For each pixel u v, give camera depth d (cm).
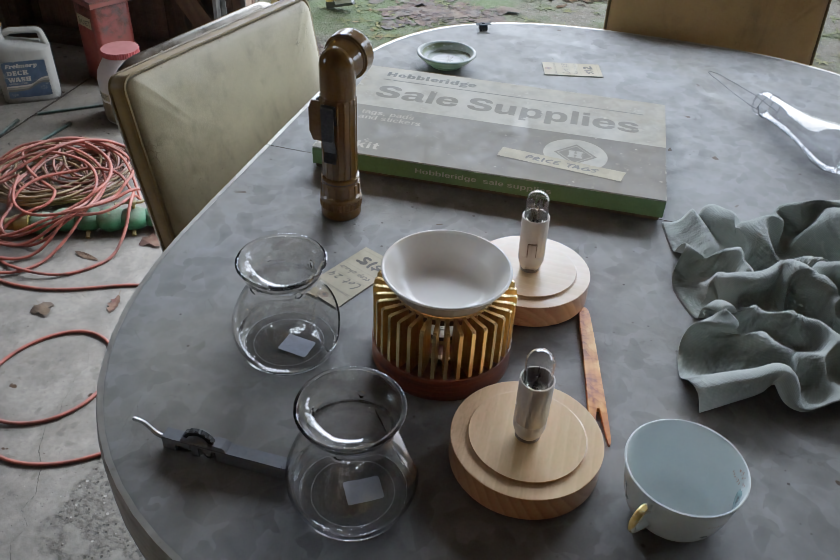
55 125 265.7
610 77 126.8
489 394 66.5
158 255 210.1
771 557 58.0
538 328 77.5
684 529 55.6
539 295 76.7
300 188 96.4
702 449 61.4
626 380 72.2
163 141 102.2
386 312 67.1
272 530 58.3
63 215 213.5
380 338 70.2
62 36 319.2
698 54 136.3
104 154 230.9
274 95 118.5
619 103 112.2
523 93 113.6
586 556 57.6
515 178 94.7
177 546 56.9
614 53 135.0
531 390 58.0
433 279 70.5
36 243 209.5
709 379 69.4
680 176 102.3
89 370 175.4
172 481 61.4
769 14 140.9
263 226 89.6
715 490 60.8
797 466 64.9
